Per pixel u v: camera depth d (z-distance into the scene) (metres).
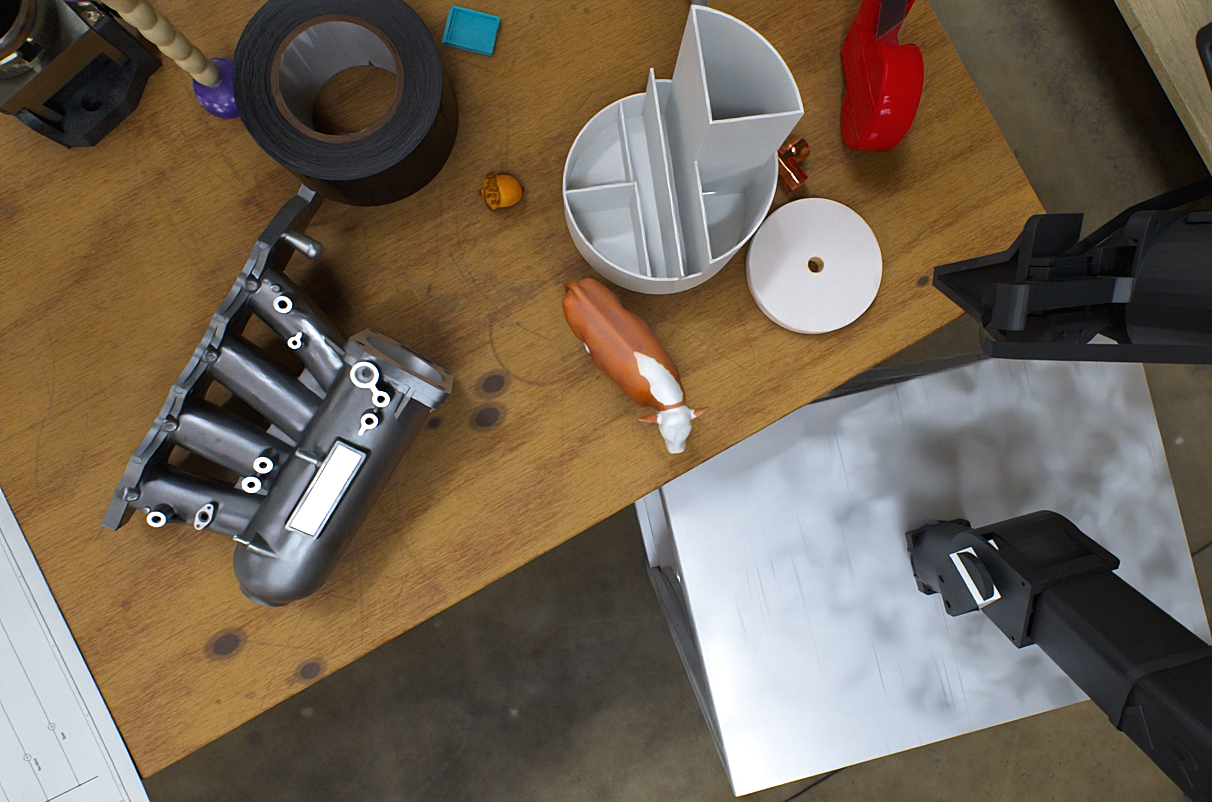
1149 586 0.518
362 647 0.423
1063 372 0.519
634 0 0.445
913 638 0.506
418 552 0.426
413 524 0.427
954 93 0.456
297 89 0.407
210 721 0.416
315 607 0.422
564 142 0.440
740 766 0.496
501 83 0.438
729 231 0.441
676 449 0.376
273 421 0.377
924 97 0.454
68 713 0.410
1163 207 0.244
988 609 0.405
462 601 1.211
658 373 0.364
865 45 0.416
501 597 1.215
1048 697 0.511
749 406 0.441
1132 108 1.312
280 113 0.382
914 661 0.506
